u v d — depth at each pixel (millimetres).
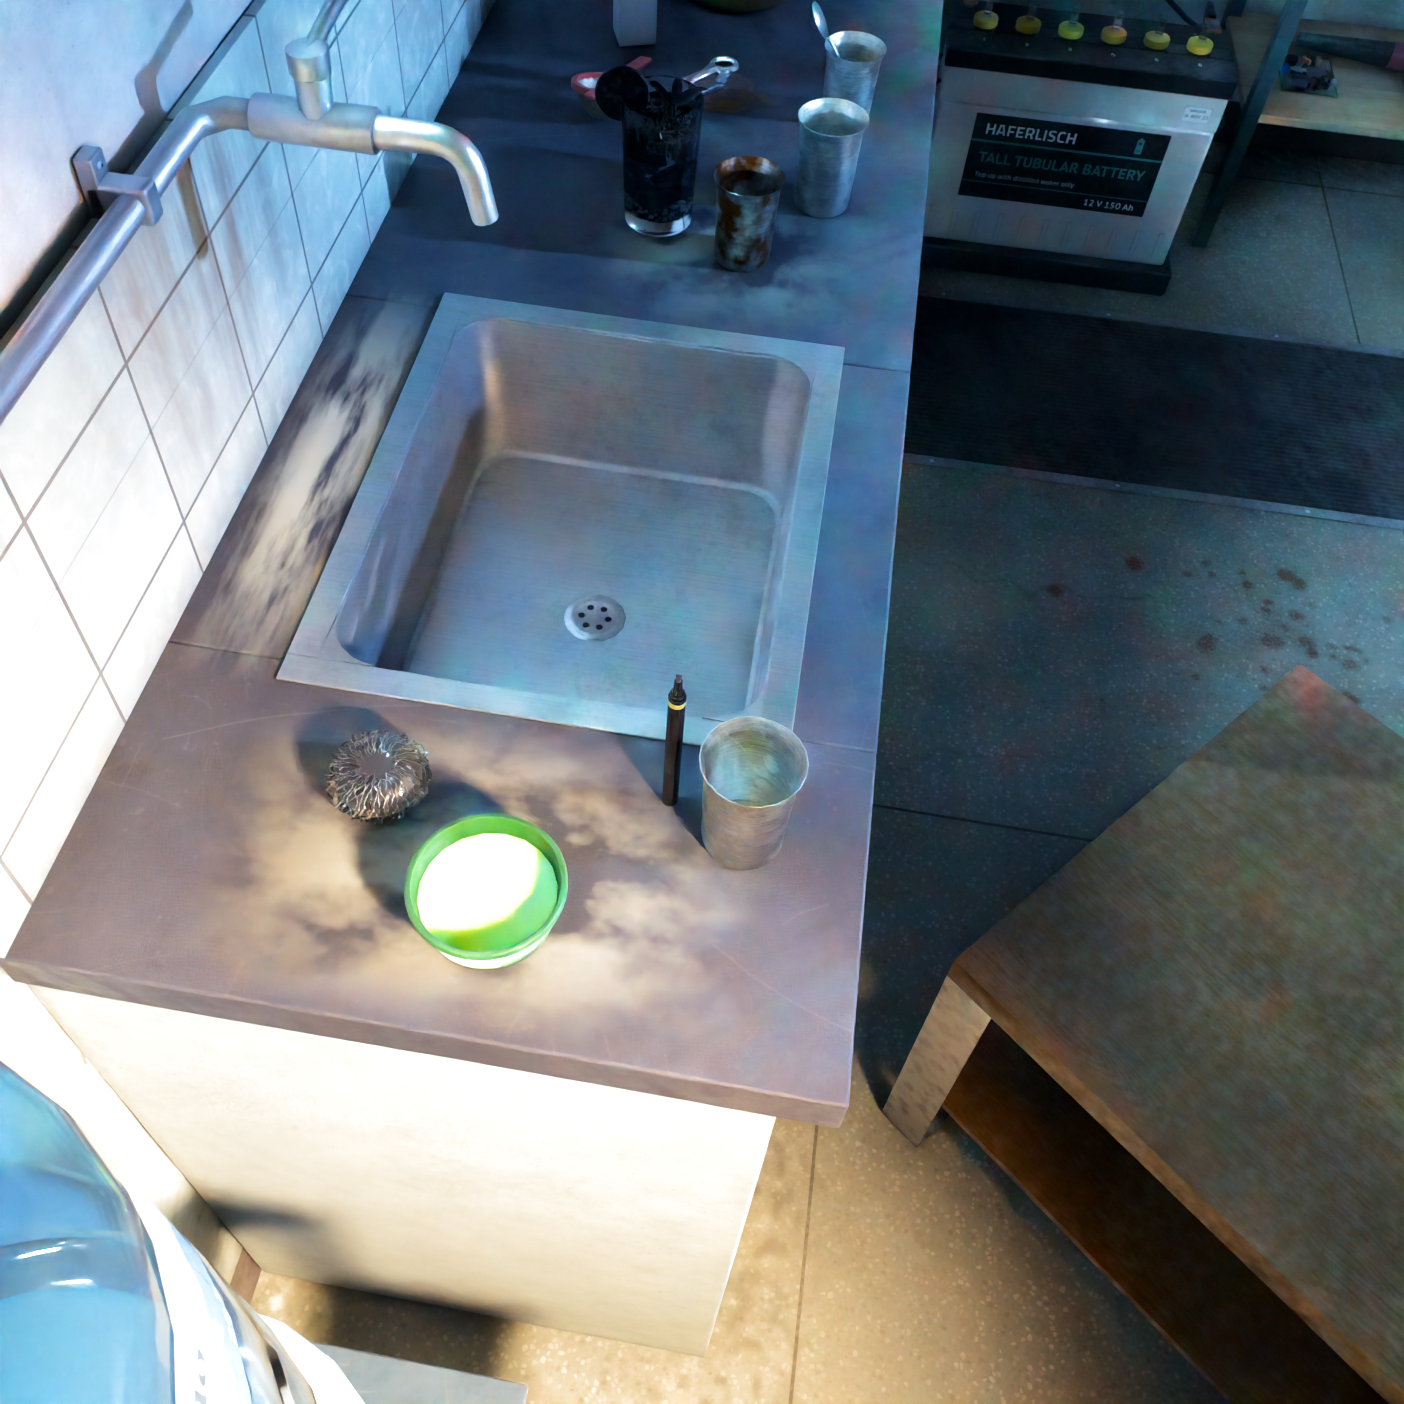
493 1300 1434
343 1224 1278
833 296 1302
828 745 978
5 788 822
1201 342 2618
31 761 846
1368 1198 1183
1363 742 1489
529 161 1425
